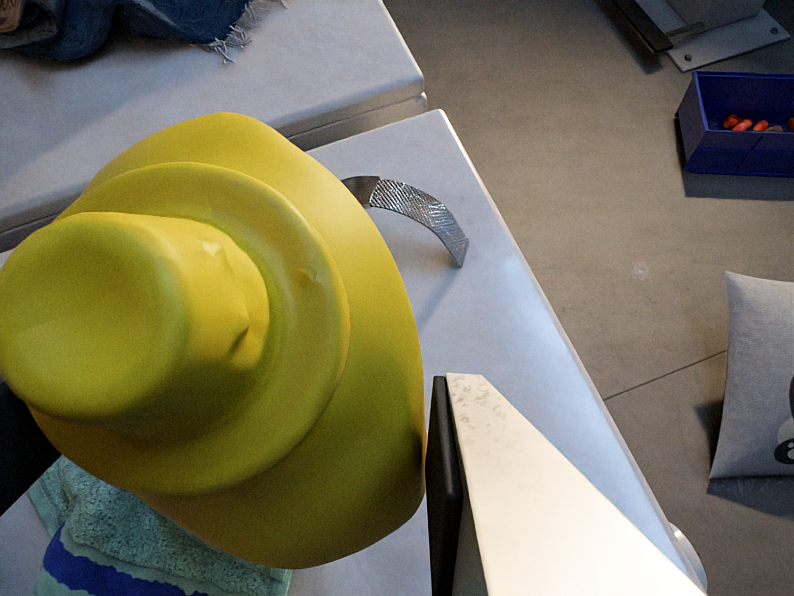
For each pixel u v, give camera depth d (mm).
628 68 1792
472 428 77
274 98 489
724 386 1348
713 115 1663
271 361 66
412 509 107
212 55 516
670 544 326
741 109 1634
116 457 67
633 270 1491
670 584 50
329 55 508
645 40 1729
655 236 1530
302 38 519
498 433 76
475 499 61
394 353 89
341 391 82
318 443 83
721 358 1378
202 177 69
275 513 89
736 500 1240
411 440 95
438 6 1958
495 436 75
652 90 1748
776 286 1193
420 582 325
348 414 84
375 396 87
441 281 406
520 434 76
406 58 501
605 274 1490
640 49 1824
